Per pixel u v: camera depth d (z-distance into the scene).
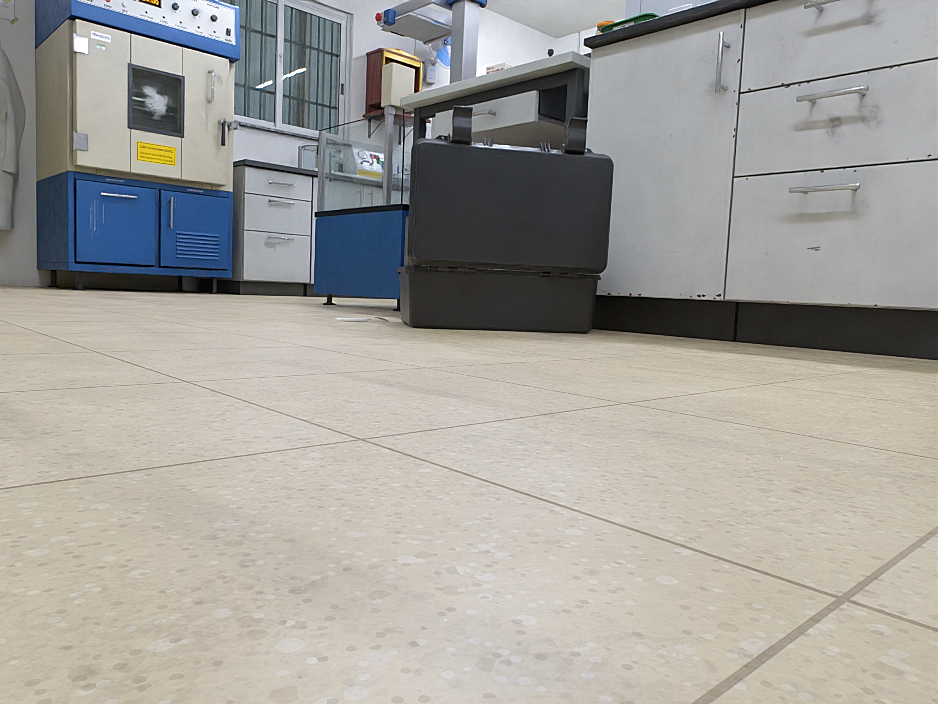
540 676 0.188
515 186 1.655
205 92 3.868
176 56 3.746
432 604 0.228
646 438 0.509
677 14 1.712
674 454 0.461
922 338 1.437
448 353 1.093
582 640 0.209
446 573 0.253
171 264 3.888
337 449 0.433
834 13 1.478
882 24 1.413
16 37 3.913
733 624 0.223
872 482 0.411
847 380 0.963
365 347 1.131
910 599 0.248
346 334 1.396
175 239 3.891
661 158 1.788
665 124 1.778
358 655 0.194
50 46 3.706
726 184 1.663
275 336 1.269
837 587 0.256
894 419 0.646
